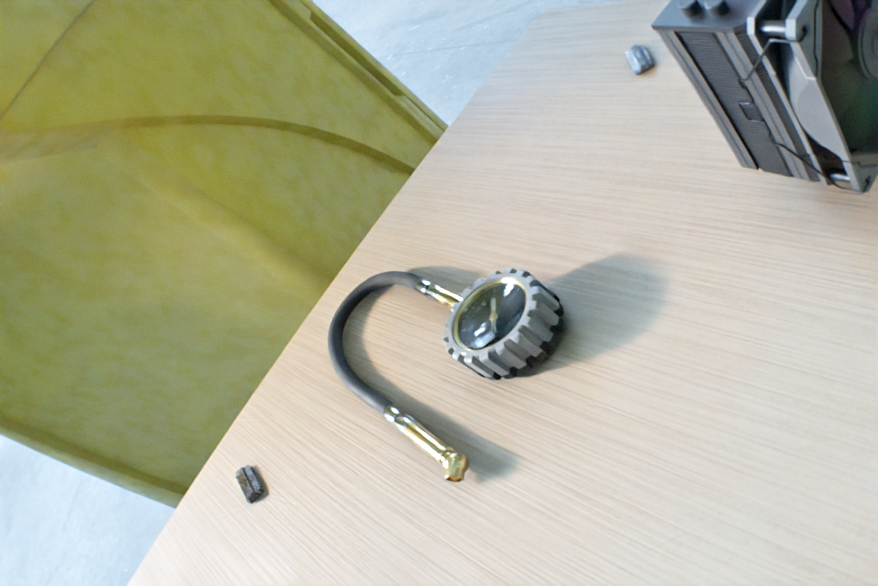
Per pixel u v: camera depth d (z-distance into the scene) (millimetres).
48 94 536
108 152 639
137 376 977
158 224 748
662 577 306
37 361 937
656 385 372
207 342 922
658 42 544
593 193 488
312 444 515
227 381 997
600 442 372
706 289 387
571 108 562
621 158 491
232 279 827
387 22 3470
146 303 851
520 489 385
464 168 603
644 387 376
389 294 563
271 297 858
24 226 729
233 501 533
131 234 756
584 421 387
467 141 626
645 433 359
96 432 1106
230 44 829
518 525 372
